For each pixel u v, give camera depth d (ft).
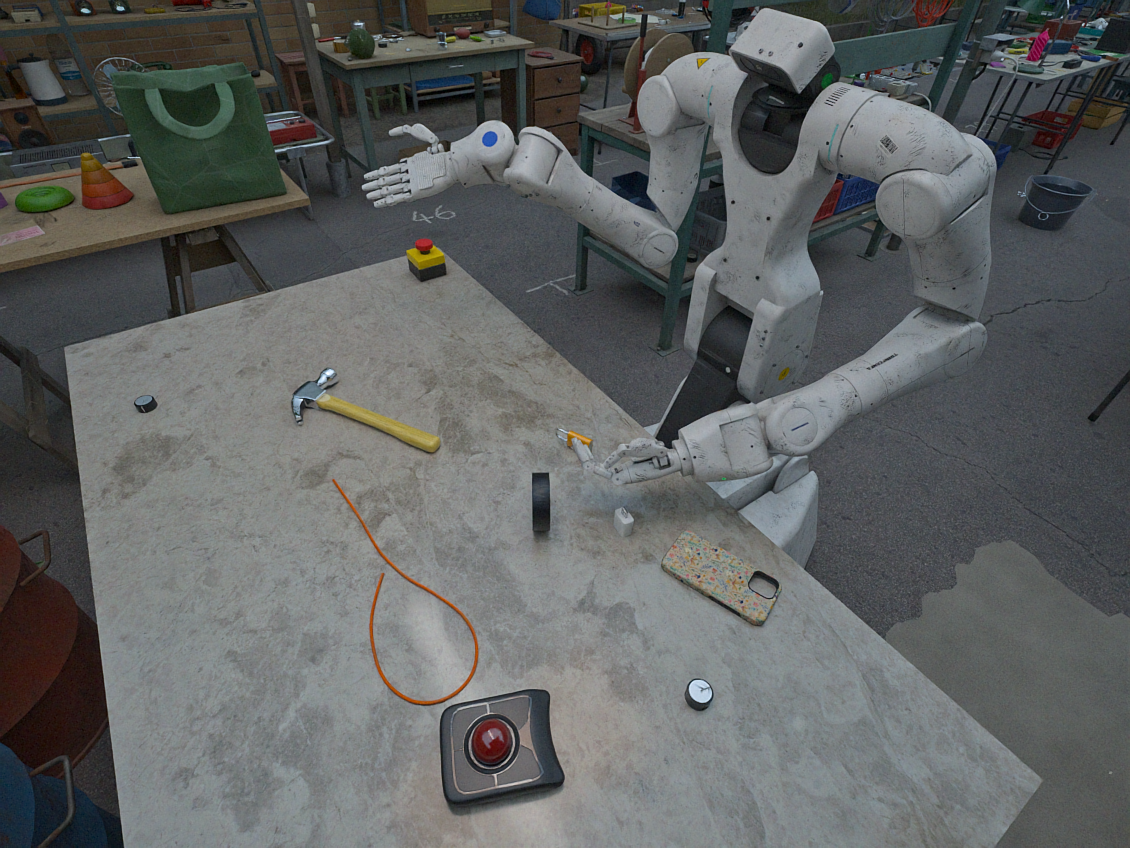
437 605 2.539
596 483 3.076
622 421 3.436
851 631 2.491
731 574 2.640
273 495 2.970
